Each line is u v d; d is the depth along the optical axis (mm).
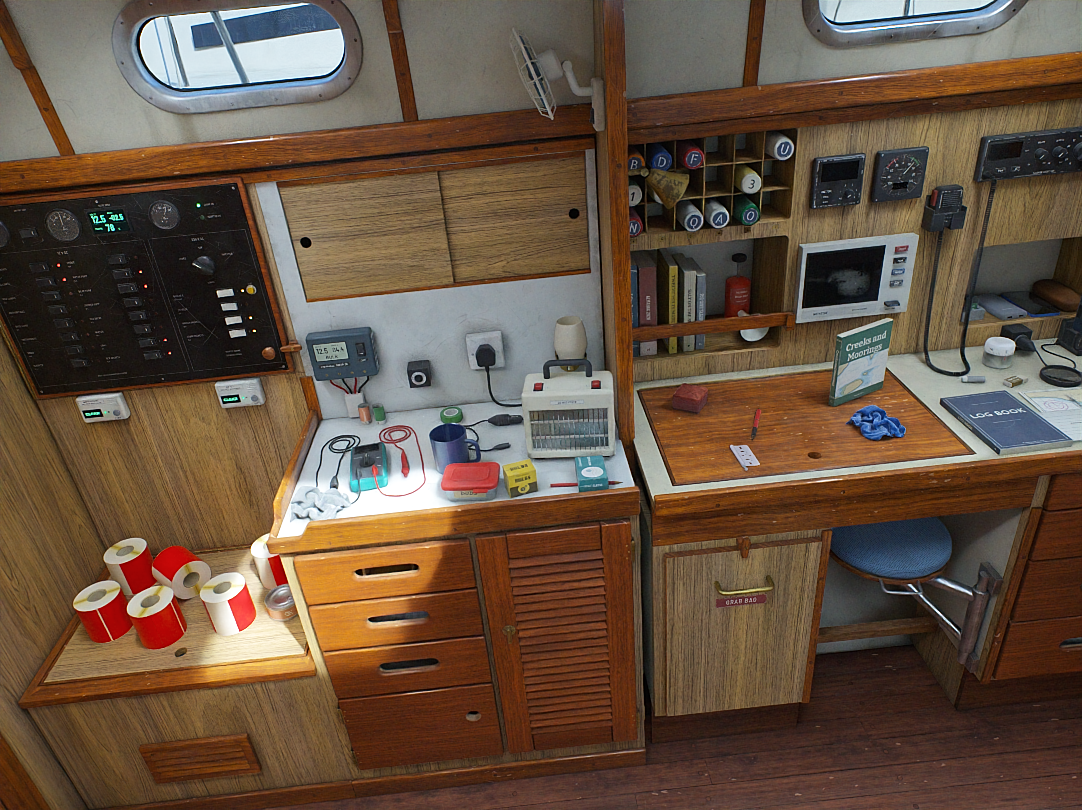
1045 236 1795
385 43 1462
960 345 1851
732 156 1681
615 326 1559
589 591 1596
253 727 1756
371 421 1859
